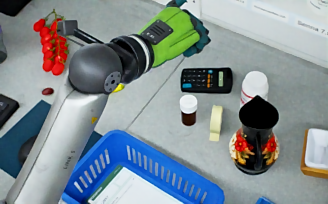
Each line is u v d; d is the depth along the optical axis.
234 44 1.338
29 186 0.810
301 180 1.161
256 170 1.130
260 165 1.071
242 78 1.329
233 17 1.244
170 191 1.155
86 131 0.807
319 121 1.247
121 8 1.474
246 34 1.326
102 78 0.779
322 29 0.892
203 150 1.214
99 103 0.796
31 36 1.440
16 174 1.193
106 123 1.267
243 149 1.122
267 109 1.100
